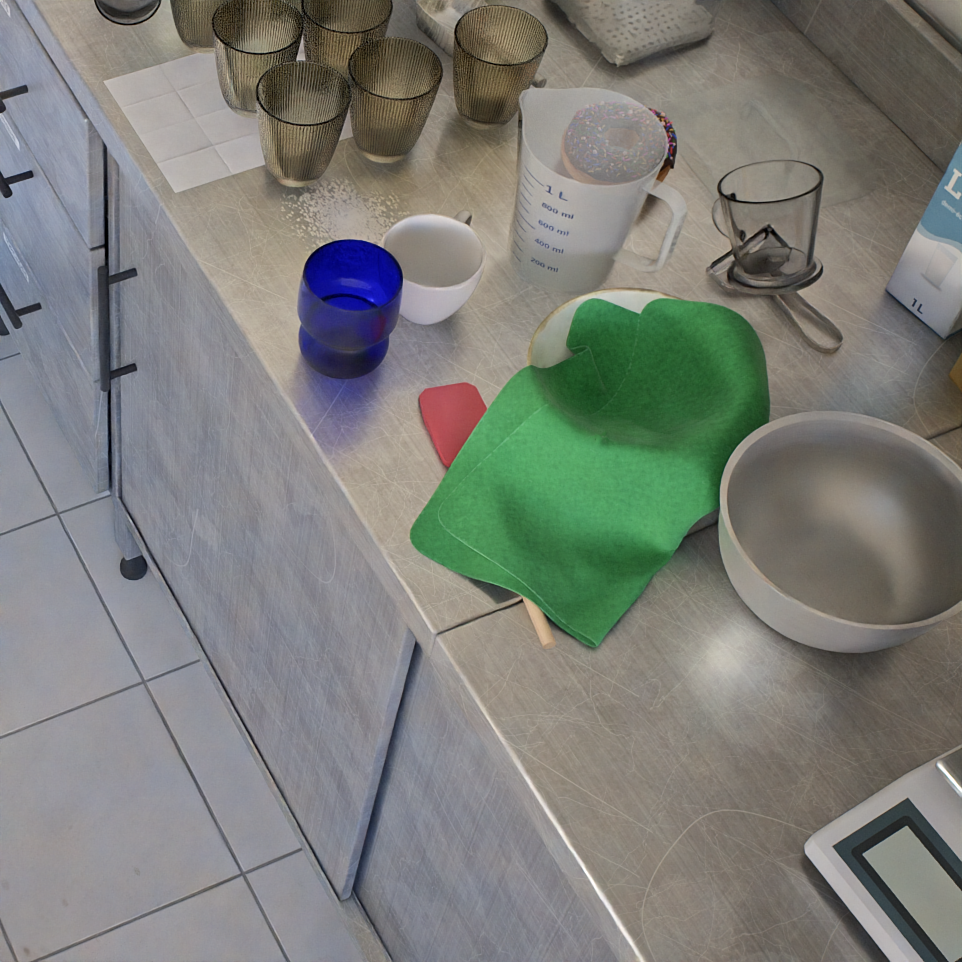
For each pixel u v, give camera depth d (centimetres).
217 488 188.7
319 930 217.6
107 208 193.7
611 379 150.3
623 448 139.3
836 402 151.0
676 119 171.3
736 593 139.9
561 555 141.6
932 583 137.5
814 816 128.7
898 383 152.2
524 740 132.4
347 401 151.2
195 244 161.9
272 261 160.7
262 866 222.5
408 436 149.0
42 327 227.5
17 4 188.8
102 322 193.1
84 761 231.1
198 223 163.5
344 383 152.4
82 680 238.1
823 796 129.7
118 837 224.9
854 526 142.8
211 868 222.4
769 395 151.5
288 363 153.7
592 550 141.9
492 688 135.0
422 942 182.6
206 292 161.3
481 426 145.9
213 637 211.2
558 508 143.5
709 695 134.6
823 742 132.2
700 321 147.8
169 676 238.4
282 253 161.2
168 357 189.2
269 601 185.1
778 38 178.1
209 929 217.7
